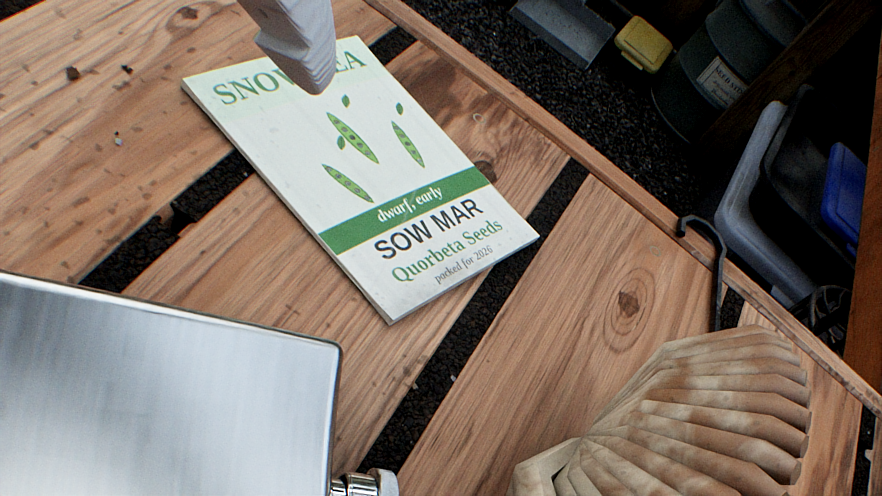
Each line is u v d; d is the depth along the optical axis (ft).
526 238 0.947
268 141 0.796
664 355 0.782
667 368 0.763
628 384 0.825
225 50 0.825
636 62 6.159
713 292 1.120
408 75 0.969
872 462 1.195
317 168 0.816
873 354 1.792
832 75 6.823
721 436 0.664
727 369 0.727
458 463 0.784
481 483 0.790
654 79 6.555
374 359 0.775
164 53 0.778
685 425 0.693
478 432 0.812
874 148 2.579
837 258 4.082
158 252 0.692
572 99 5.819
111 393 0.544
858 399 1.257
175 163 0.735
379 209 0.840
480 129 1.001
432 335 0.826
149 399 0.559
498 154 1.000
